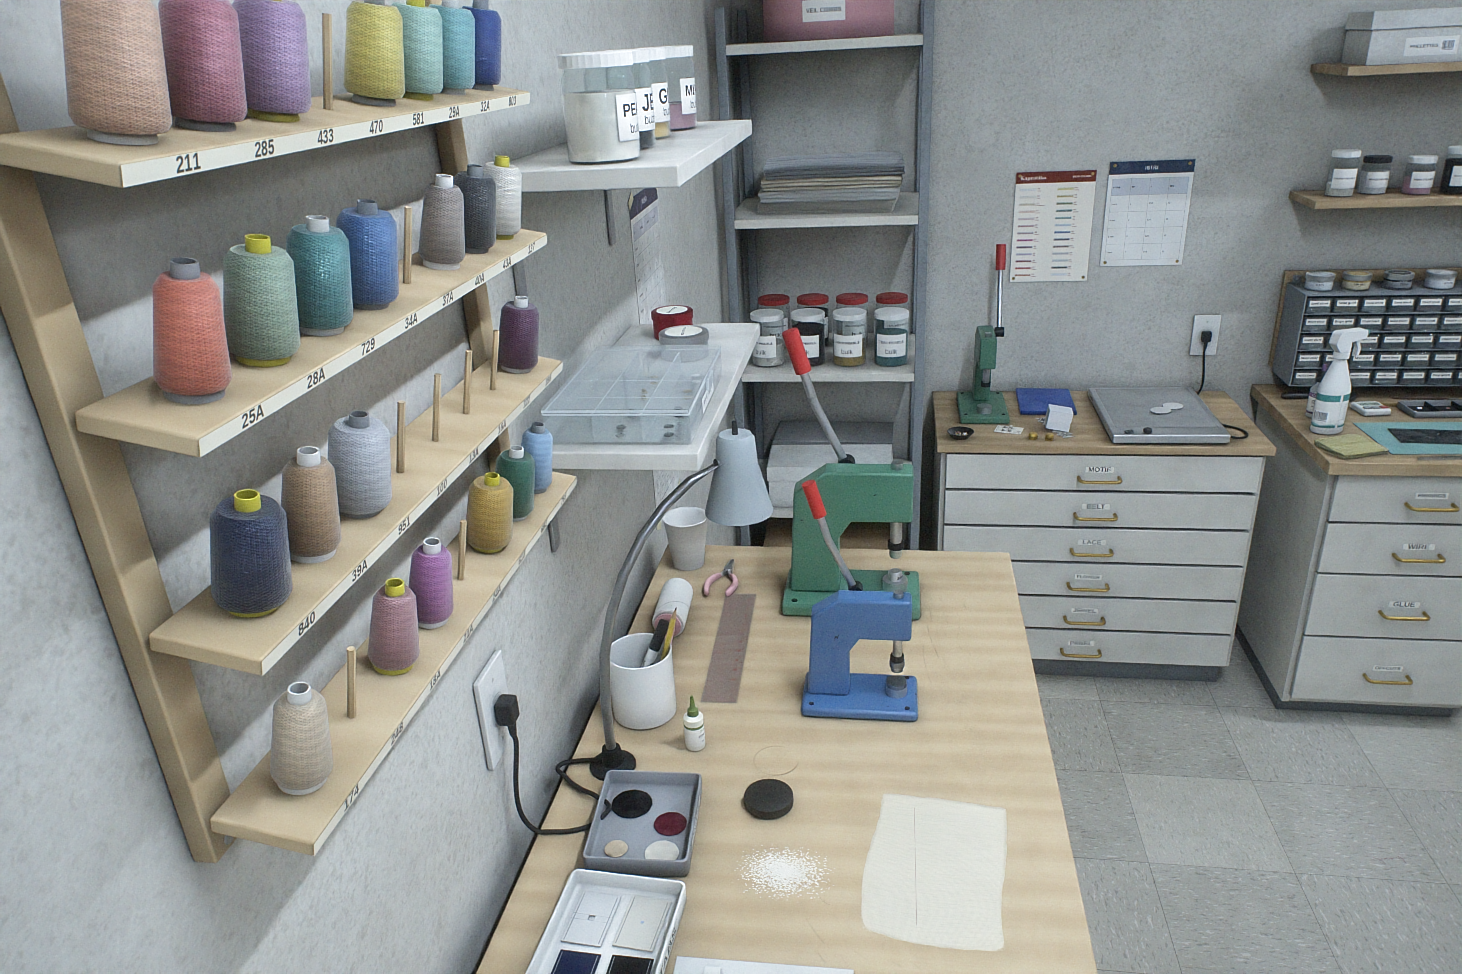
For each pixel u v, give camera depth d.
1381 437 2.480
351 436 0.699
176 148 0.509
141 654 0.586
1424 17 2.299
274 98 0.609
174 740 0.612
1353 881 2.197
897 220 2.469
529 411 1.250
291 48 0.605
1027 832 1.174
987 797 1.231
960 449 2.637
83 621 0.563
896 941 1.044
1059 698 2.842
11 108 0.491
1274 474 2.759
